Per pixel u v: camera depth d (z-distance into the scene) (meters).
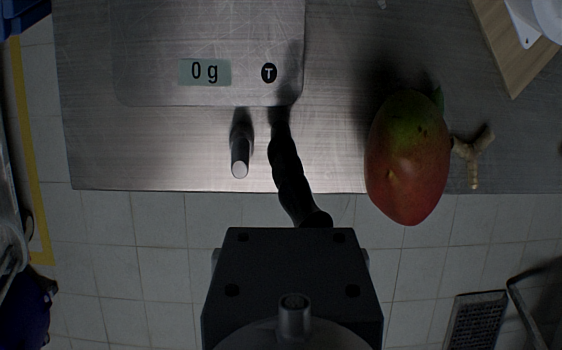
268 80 0.475
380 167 0.445
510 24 0.462
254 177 0.548
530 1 0.380
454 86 0.510
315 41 0.489
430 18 0.480
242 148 0.485
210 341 0.156
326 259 0.195
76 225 1.570
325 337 0.127
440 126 0.428
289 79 0.478
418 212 0.454
